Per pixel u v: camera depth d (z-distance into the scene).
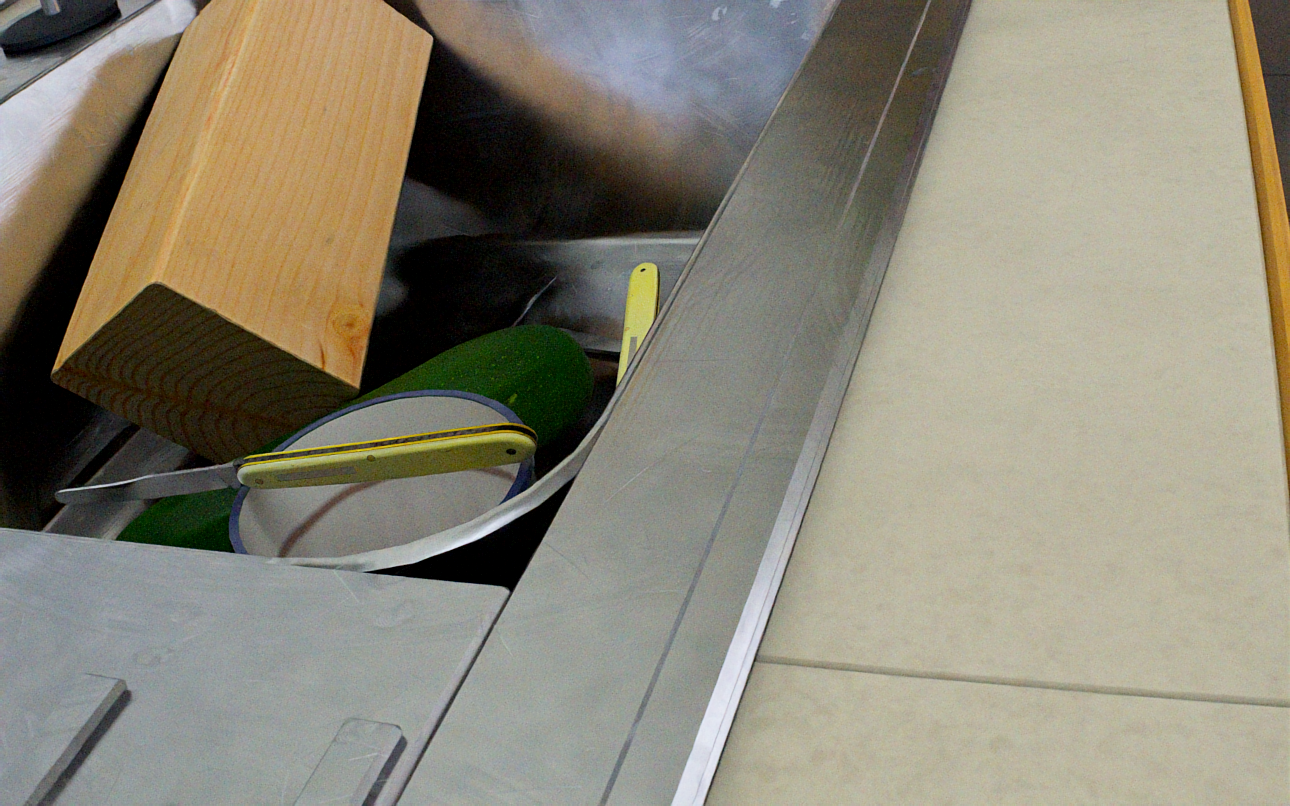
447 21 0.601
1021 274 0.262
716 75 0.575
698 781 0.168
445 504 0.428
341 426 0.405
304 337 0.478
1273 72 2.374
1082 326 0.244
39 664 0.214
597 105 0.601
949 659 0.184
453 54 0.610
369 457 0.362
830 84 0.352
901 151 0.301
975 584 0.195
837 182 0.303
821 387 0.231
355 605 0.213
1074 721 0.171
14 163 0.515
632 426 0.239
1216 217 0.267
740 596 0.192
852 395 0.239
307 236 0.498
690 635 0.188
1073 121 0.315
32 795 0.186
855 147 0.317
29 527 0.523
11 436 0.515
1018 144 0.310
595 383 0.540
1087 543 0.197
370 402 0.406
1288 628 0.175
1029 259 0.266
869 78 0.350
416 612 0.209
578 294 0.603
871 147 0.308
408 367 0.579
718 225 0.296
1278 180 0.276
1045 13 0.376
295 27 0.539
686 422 0.237
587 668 0.192
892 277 0.270
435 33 0.606
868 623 0.193
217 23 0.557
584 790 0.173
